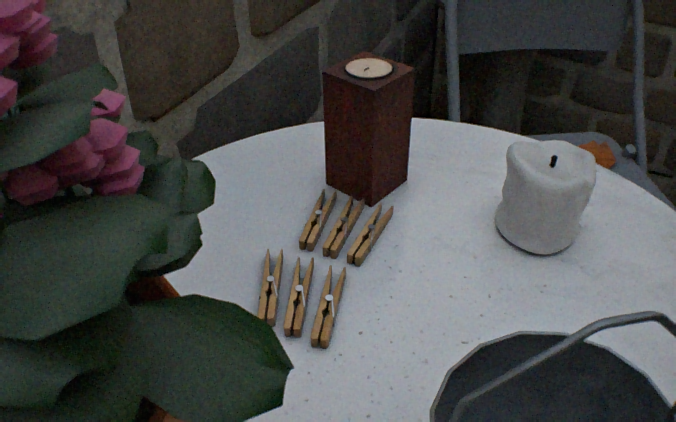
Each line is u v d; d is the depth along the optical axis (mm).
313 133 593
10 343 125
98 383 138
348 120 455
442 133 585
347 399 343
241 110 780
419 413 332
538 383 291
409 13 1472
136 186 195
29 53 157
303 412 336
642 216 467
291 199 505
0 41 133
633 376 253
